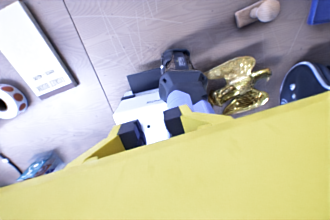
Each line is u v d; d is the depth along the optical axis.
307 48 0.348
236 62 0.330
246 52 0.353
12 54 0.347
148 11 0.318
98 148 0.068
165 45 0.348
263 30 0.332
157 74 0.339
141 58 0.361
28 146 0.487
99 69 0.374
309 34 0.335
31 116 0.437
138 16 0.323
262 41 0.342
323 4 0.300
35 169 0.443
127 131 0.078
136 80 0.346
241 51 0.352
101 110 0.426
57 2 0.313
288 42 0.343
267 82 0.385
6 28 0.323
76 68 0.374
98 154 0.067
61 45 0.350
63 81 0.374
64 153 0.499
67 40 0.345
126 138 0.078
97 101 0.413
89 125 0.449
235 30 0.333
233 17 0.322
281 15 0.319
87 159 0.061
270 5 0.250
